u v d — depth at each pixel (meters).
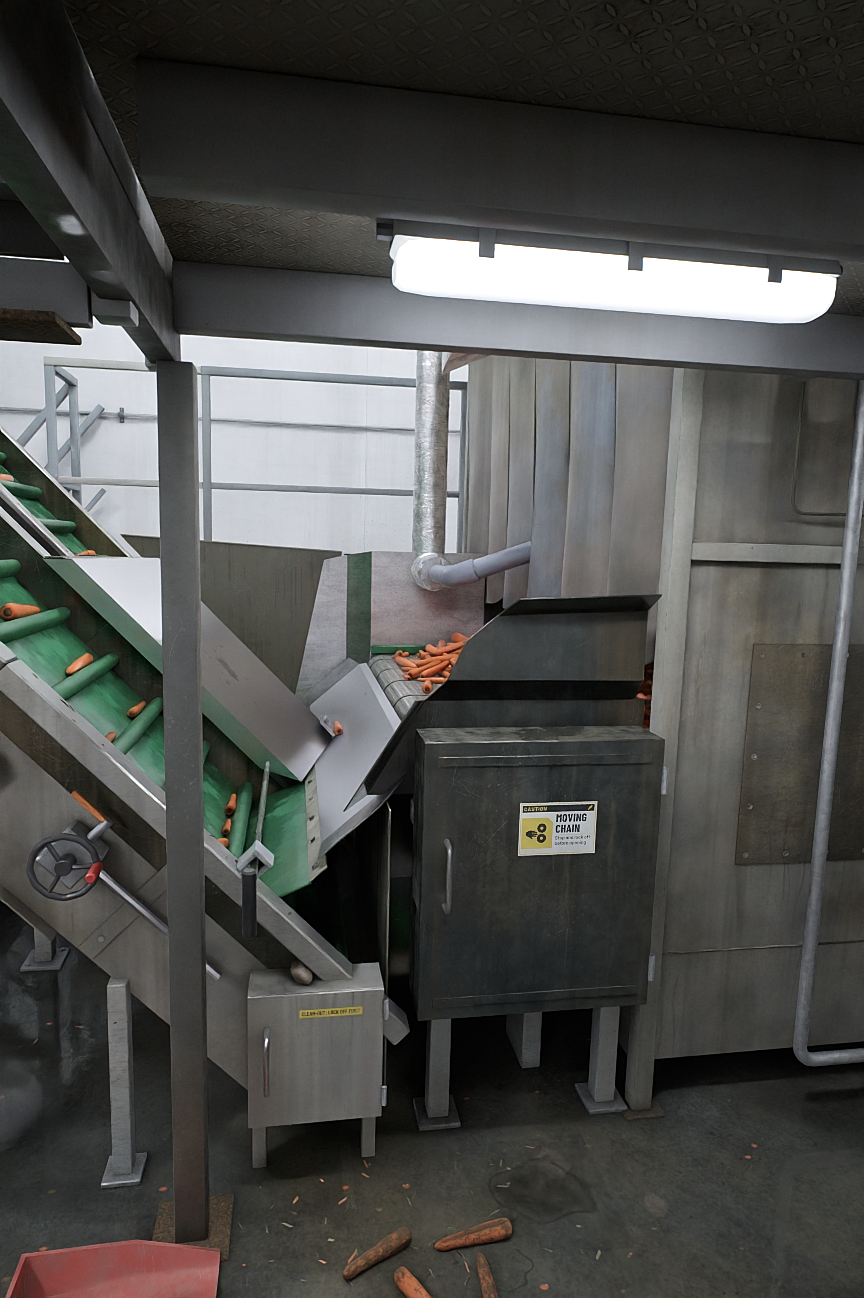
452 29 0.678
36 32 0.598
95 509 4.867
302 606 3.409
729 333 1.406
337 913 2.095
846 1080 2.026
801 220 0.846
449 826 1.592
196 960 1.425
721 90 0.757
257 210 1.056
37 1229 1.529
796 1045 1.870
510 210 0.798
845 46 0.688
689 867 1.849
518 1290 1.428
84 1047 2.081
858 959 1.962
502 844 1.616
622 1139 1.803
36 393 4.720
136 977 1.622
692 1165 1.731
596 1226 1.568
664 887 1.816
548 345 1.358
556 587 2.508
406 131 0.770
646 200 0.817
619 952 1.696
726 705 1.804
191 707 1.359
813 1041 1.976
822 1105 1.932
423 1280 1.443
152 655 2.217
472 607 3.391
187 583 1.328
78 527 3.183
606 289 1.078
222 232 1.134
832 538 1.786
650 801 1.656
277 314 1.280
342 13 0.661
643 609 1.736
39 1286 1.389
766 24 0.662
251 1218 1.566
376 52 0.712
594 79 0.745
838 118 0.800
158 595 2.306
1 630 1.700
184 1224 1.495
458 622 3.391
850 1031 1.990
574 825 1.636
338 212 0.812
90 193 0.755
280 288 1.275
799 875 1.900
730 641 1.782
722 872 1.865
